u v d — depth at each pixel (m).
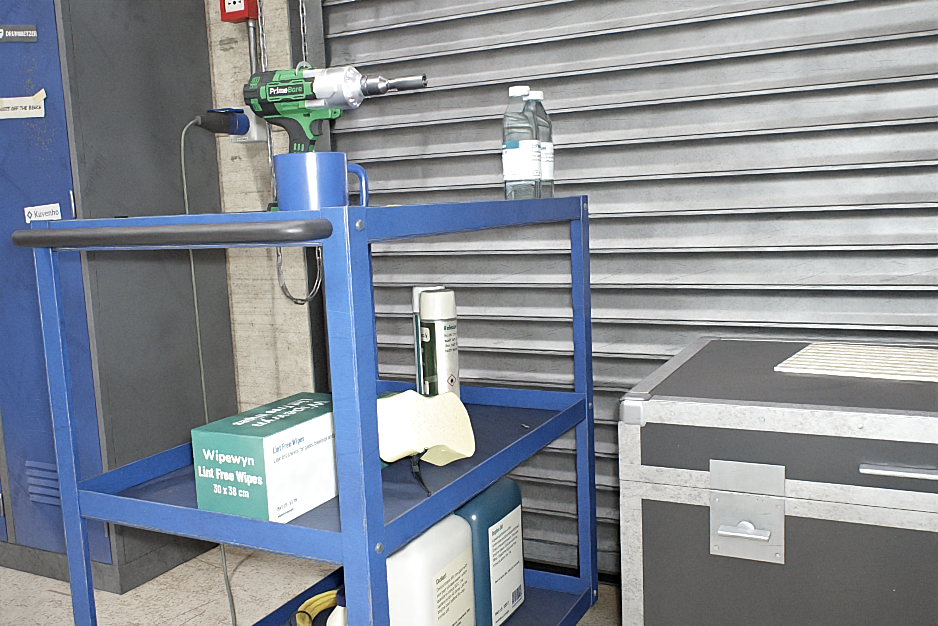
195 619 1.935
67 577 2.158
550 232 2.015
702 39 1.802
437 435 1.238
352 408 0.943
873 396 1.108
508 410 1.654
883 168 1.675
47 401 2.099
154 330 2.144
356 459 0.950
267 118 1.393
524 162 1.415
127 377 2.075
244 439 1.088
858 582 1.054
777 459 1.076
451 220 1.118
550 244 2.015
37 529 2.186
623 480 1.167
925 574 1.019
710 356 1.420
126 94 2.053
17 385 2.143
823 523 1.062
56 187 1.979
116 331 2.043
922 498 1.007
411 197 2.170
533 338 2.072
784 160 1.760
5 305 2.121
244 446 1.089
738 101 1.783
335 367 0.946
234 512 1.113
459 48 2.046
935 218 1.654
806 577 1.080
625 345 1.969
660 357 1.923
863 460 1.032
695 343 1.537
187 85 2.221
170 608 1.994
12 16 1.966
